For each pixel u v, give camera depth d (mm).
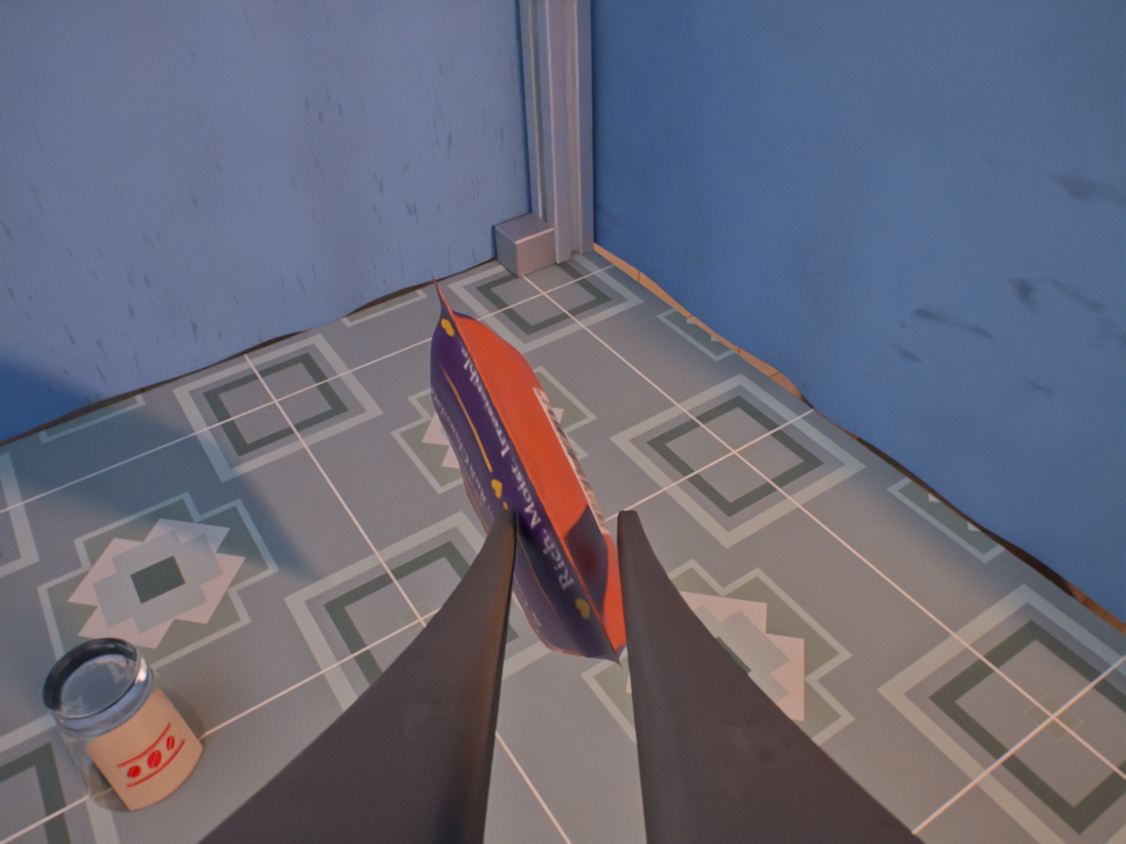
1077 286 441
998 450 521
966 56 443
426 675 109
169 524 587
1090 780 434
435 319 746
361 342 727
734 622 511
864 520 563
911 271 525
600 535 176
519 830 428
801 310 625
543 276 787
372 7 635
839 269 570
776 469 599
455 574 545
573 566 149
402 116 692
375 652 506
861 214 535
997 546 543
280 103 629
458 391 180
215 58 595
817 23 515
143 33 562
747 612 515
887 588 523
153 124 594
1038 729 455
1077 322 448
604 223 798
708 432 629
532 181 779
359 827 82
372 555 559
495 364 179
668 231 722
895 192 508
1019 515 530
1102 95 398
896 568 534
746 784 89
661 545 555
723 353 695
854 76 507
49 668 508
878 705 468
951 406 541
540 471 169
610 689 482
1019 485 520
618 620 164
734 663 113
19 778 460
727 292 681
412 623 520
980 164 463
